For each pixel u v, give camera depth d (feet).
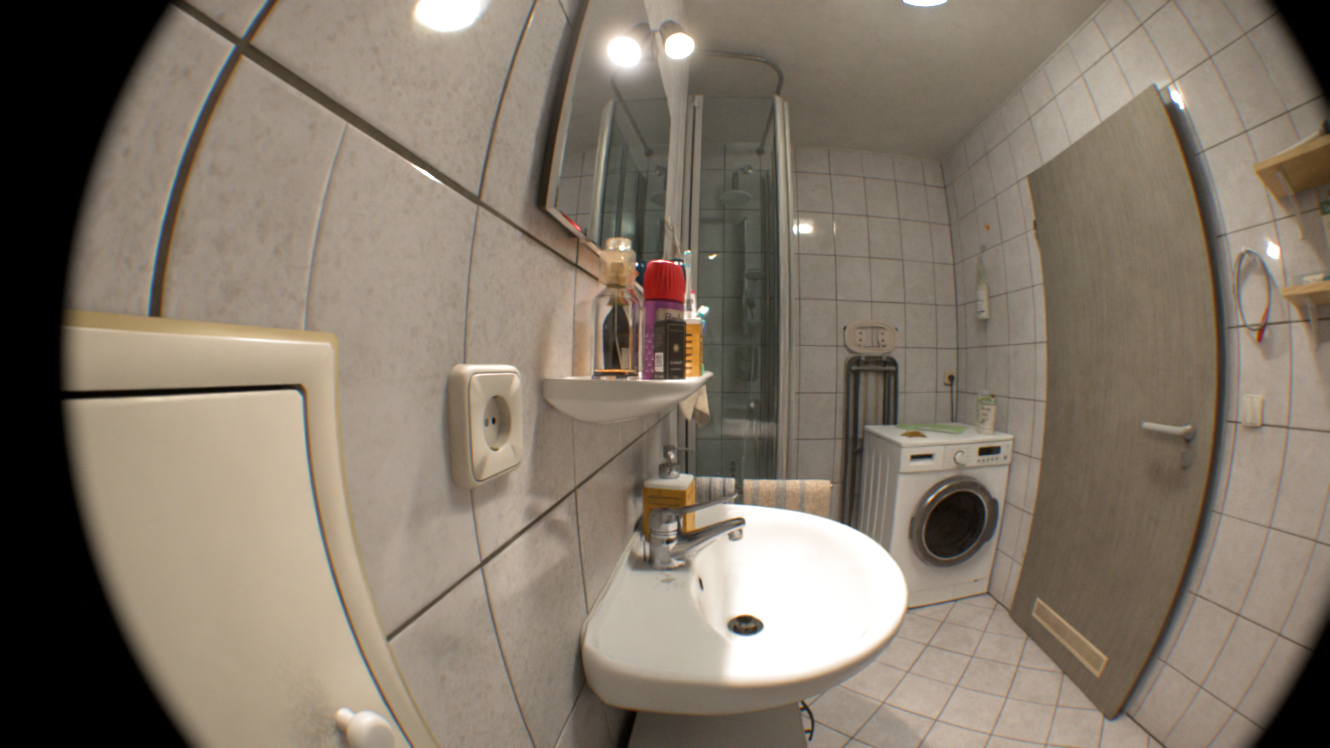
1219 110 1.052
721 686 1.100
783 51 4.499
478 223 0.782
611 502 1.888
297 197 0.302
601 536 1.695
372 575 0.428
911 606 5.173
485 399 0.782
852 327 7.089
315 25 0.208
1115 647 2.125
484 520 0.804
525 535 1.001
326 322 0.391
